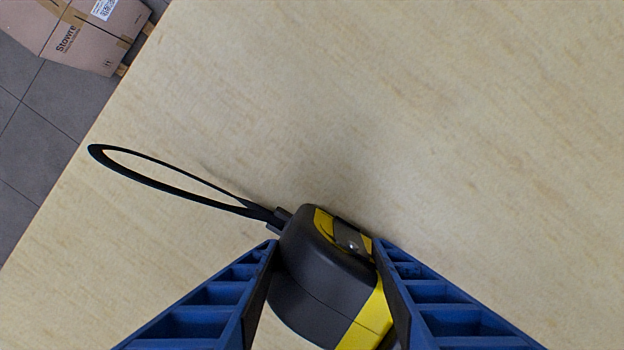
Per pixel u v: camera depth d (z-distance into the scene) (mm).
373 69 175
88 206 193
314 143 182
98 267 199
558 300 192
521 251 188
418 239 189
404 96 176
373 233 189
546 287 191
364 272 118
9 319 207
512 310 194
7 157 1077
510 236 187
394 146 181
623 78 171
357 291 116
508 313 194
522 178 181
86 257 198
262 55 175
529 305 193
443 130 178
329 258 117
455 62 173
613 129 175
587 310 192
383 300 117
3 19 741
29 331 207
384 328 118
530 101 174
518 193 183
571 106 174
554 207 183
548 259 188
